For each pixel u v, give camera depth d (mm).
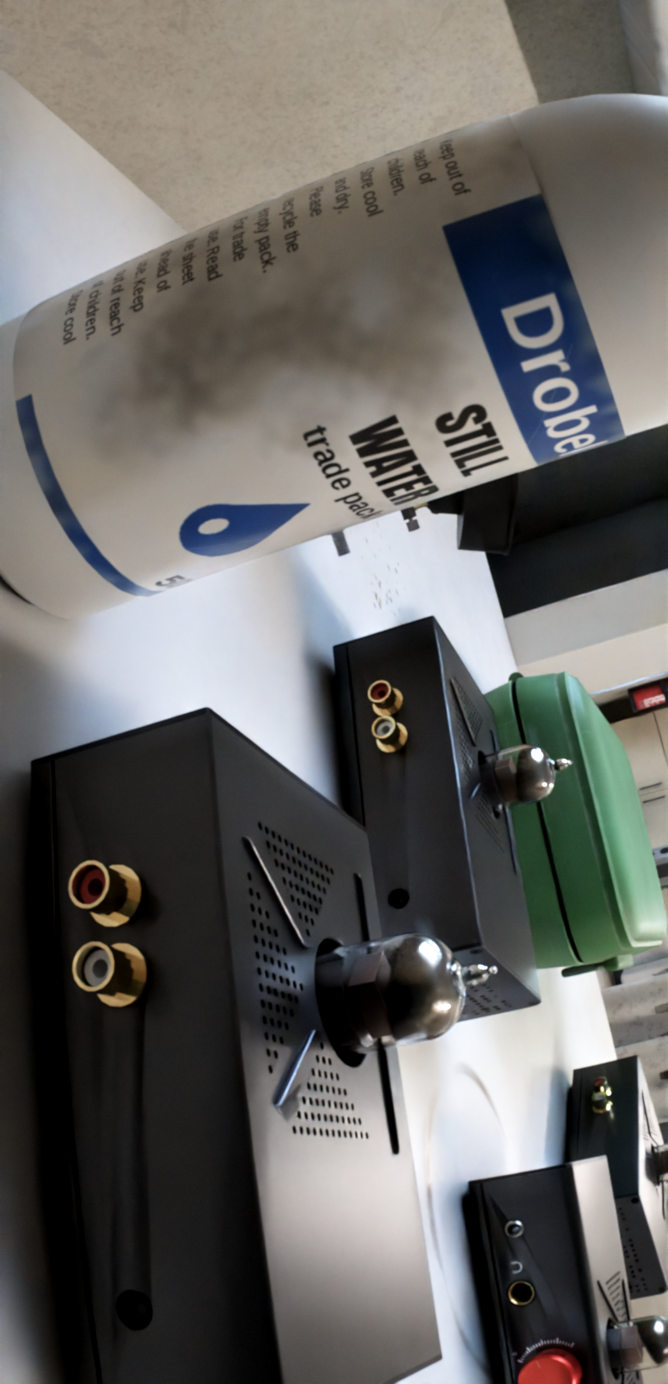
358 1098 206
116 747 199
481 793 392
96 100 515
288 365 186
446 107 603
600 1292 361
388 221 180
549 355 180
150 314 192
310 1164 178
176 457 195
